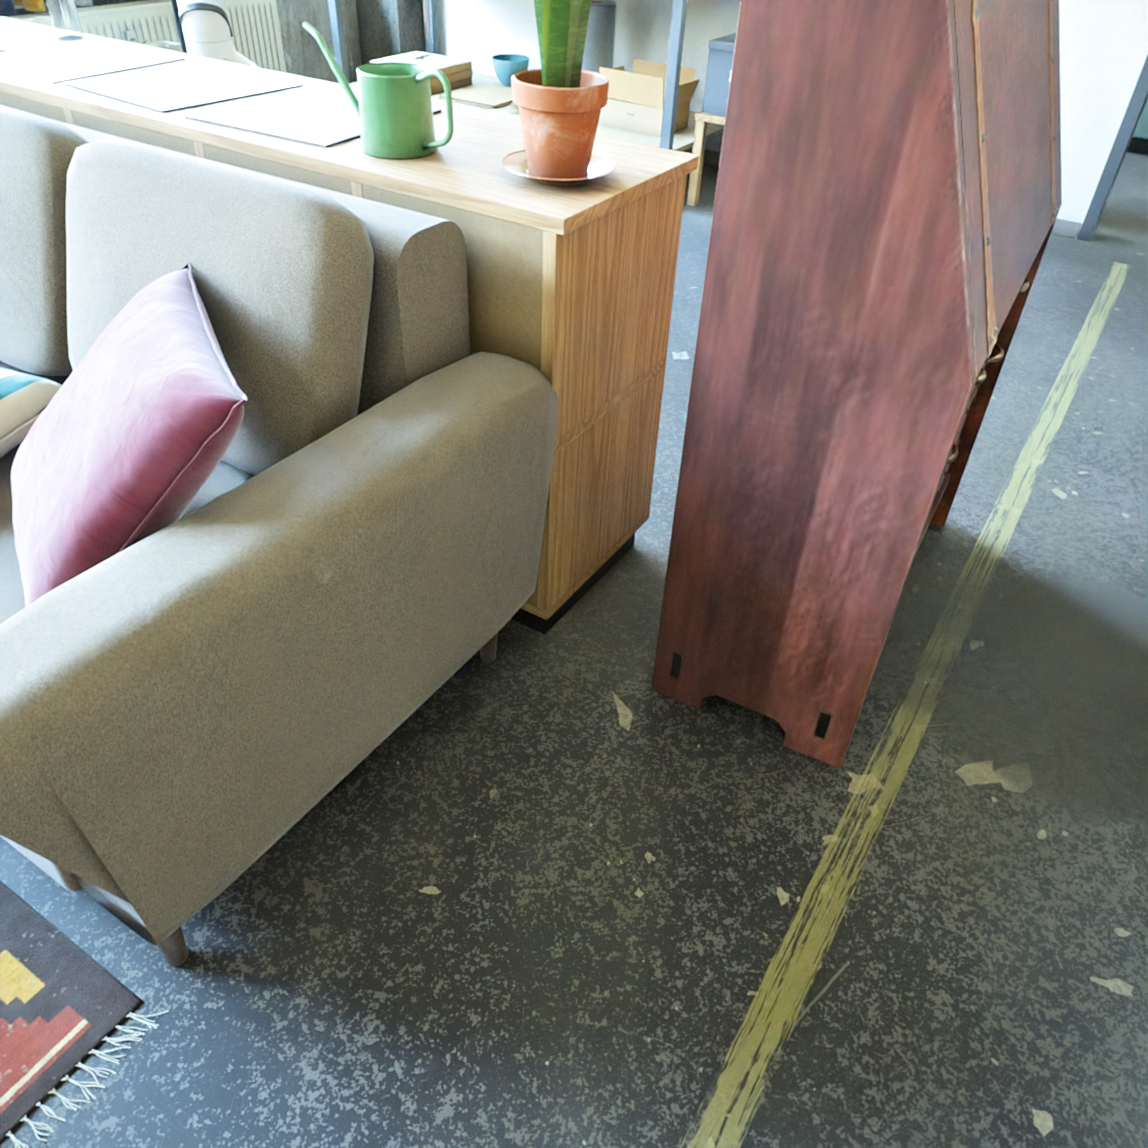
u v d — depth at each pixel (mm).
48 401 1362
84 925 1256
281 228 1158
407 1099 1099
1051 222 1532
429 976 1218
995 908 1326
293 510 1050
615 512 1792
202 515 1037
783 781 1492
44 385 1362
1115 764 1544
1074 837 1426
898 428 1139
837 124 987
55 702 832
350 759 1259
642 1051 1152
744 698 1532
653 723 1579
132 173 1270
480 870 1344
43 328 1465
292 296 1174
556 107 1259
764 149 1039
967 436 1929
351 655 1169
